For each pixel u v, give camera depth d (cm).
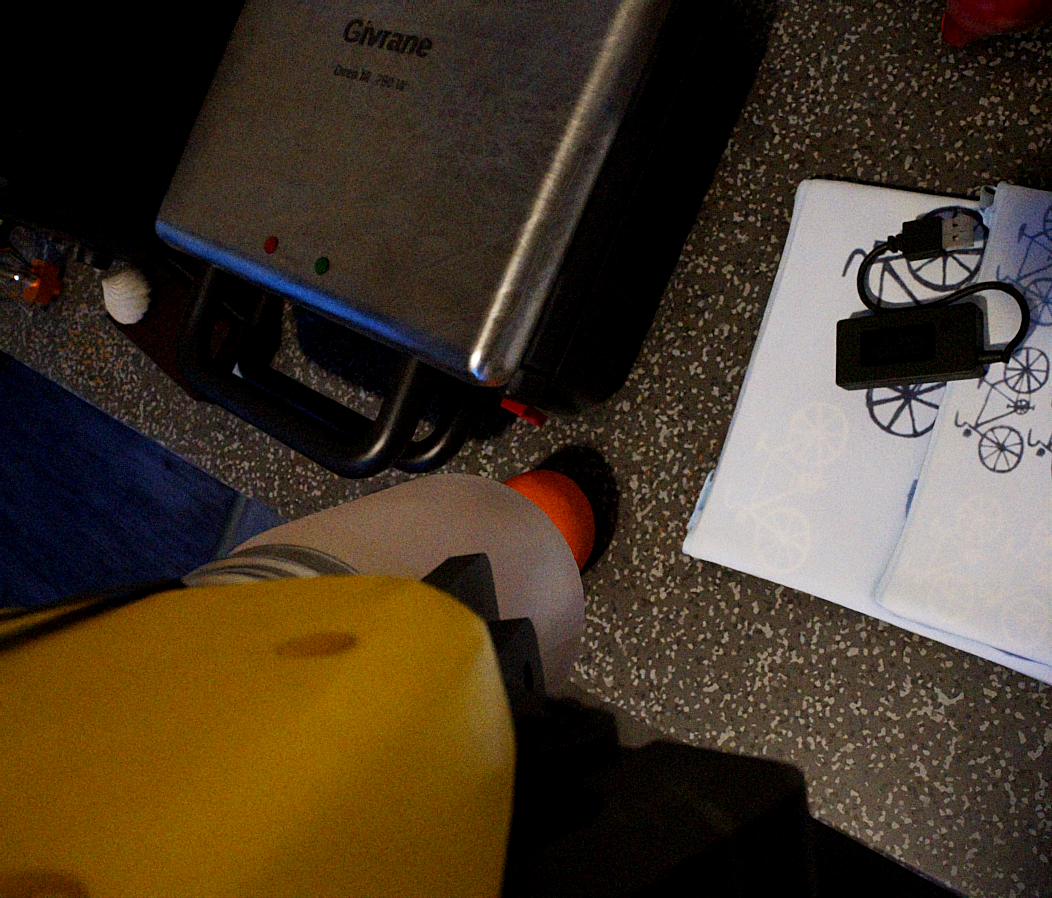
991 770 44.0
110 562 221.6
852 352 47.7
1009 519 43.9
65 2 63.9
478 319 48.2
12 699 7.0
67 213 69.7
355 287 52.4
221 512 205.5
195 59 71.6
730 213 54.2
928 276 47.7
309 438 54.5
